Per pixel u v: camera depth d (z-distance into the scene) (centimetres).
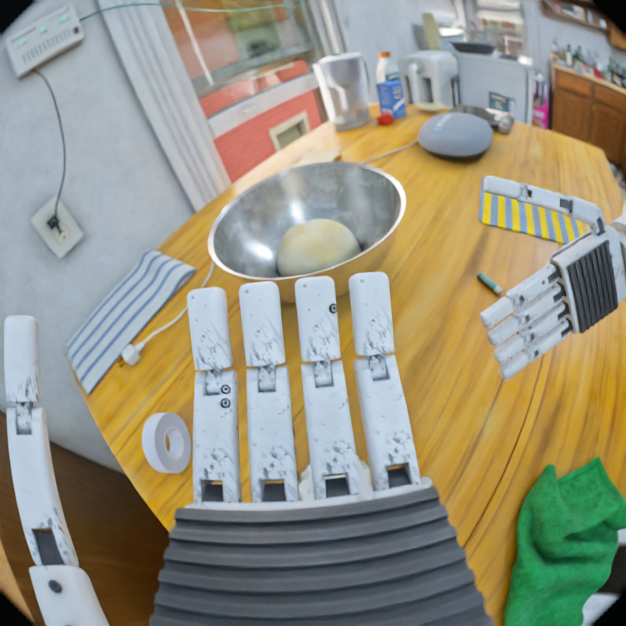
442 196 53.2
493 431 27.0
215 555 5.5
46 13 18.9
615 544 12.1
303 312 10.7
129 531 54.2
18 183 37.3
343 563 5.3
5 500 25.0
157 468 28.0
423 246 45.9
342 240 41.7
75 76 36.0
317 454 9.2
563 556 14.2
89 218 55.4
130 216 64.2
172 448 32.1
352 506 6.9
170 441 32.6
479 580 17.6
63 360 59.5
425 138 60.5
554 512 16.4
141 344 45.3
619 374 24.2
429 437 28.8
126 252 66.9
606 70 107.5
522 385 28.8
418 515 6.3
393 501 6.9
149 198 66.5
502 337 22.5
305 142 85.8
